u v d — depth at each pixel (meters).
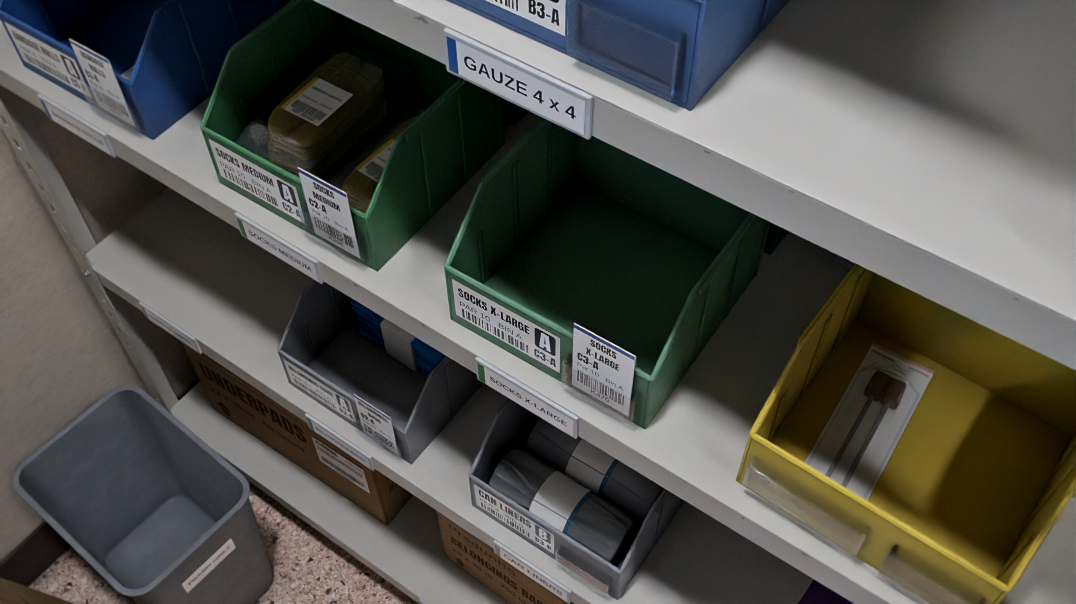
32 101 1.148
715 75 0.596
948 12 0.640
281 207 0.993
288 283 1.433
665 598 1.166
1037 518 0.767
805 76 0.606
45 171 1.345
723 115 0.587
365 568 1.768
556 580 1.179
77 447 1.605
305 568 1.769
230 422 1.777
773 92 0.598
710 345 0.919
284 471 1.721
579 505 1.164
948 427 0.864
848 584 0.798
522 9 0.613
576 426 0.884
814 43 0.623
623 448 0.868
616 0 0.565
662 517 1.145
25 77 1.133
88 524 1.708
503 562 1.468
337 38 1.086
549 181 0.971
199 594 1.556
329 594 1.742
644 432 0.867
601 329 0.925
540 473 1.190
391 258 0.980
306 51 1.054
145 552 1.783
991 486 0.832
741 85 0.602
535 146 0.916
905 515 0.818
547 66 0.612
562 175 0.995
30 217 1.404
